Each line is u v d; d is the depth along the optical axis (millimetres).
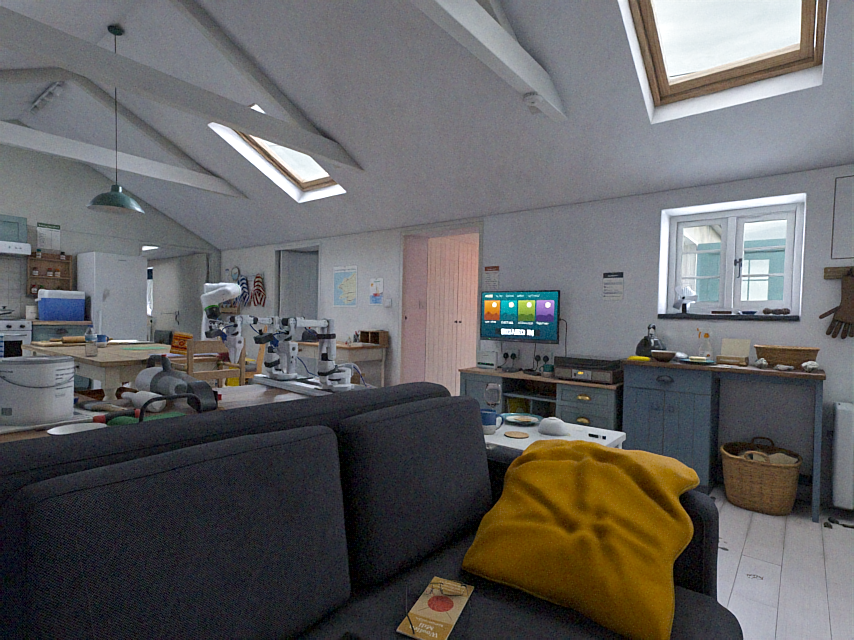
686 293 3373
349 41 3031
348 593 992
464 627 962
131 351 3470
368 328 5251
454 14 2052
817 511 2566
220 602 772
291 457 928
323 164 4345
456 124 3389
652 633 927
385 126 3634
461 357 6055
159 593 705
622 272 3535
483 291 4176
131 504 706
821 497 2846
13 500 652
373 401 1291
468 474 1354
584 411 3304
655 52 2676
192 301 7496
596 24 2469
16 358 1236
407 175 4106
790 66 2523
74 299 5397
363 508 1067
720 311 3189
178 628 719
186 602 732
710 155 2986
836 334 2742
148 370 1568
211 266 7201
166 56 3695
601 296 3637
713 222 3426
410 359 5137
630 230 3504
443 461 1274
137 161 4521
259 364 5245
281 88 3612
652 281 3410
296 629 886
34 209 5552
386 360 5078
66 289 5797
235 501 823
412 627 936
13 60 3725
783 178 2950
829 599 1864
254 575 823
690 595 1106
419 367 5264
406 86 3216
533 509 1158
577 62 2687
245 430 989
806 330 2881
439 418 1303
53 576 630
